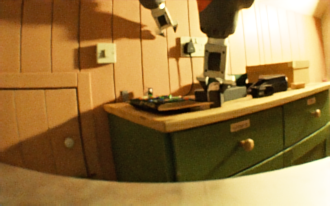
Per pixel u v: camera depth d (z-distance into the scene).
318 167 0.342
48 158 0.671
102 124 0.835
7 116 0.605
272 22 1.541
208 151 0.547
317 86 0.899
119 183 0.349
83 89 0.798
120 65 0.913
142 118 0.559
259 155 0.654
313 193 0.260
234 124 0.607
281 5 1.614
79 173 0.729
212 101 0.634
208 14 0.591
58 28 0.778
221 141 0.575
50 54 0.752
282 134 0.732
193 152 0.522
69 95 0.763
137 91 0.942
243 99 0.768
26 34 0.698
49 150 0.680
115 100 0.887
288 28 1.662
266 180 0.335
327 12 1.982
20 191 0.251
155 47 1.016
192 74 1.082
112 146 0.825
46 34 0.747
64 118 0.738
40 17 0.737
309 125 0.848
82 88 0.796
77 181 0.337
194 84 1.111
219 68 0.614
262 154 0.663
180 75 1.074
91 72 0.839
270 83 0.860
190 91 1.065
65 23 0.796
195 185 0.345
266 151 0.675
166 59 1.040
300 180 0.310
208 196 0.303
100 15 0.885
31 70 0.698
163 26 0.962
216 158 0.559
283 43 1.591
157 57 1.015
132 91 0.929
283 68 1.022
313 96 0.884
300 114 0.810
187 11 1.139
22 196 0.237
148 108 0.604
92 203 0.268
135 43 0.963
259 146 0.658
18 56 0.672
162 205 0.279
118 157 0.775
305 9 1.808
